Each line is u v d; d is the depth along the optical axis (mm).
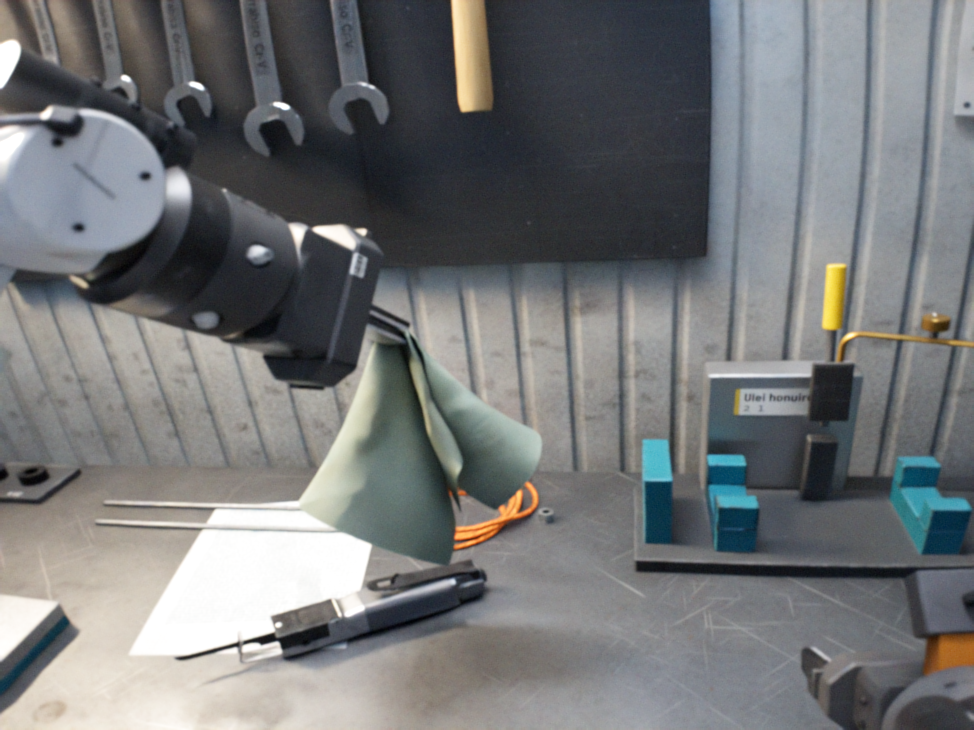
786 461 881
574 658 676
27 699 651
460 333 950
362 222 880
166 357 1035
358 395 541
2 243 286
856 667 436
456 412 535
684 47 736
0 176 251
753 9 718
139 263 329
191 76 797
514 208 846
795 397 837
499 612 744
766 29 726
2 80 279
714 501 821
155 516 969
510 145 811
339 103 787
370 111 814
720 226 835
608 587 769
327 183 863
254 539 901
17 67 280
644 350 925
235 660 700
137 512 981
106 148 276
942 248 810
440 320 945
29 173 253
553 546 845
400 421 532
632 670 657
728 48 742
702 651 673
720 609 725
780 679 631
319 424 1055
